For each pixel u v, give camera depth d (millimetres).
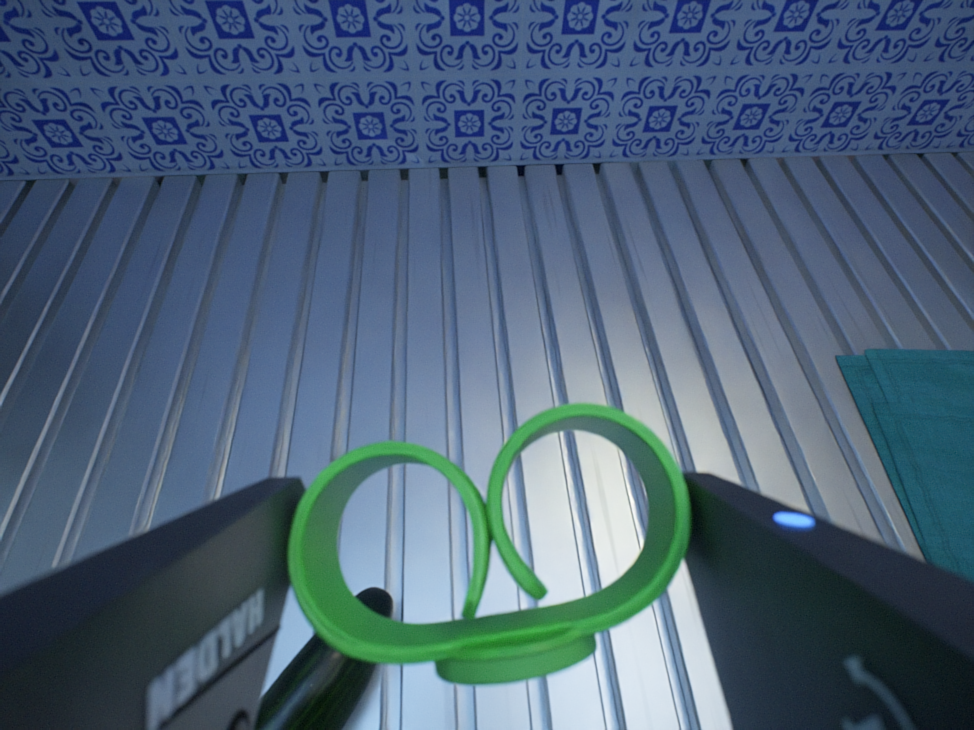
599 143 493
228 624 76
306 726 229
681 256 443
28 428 341
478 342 388
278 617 94
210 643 71
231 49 400
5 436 337
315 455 336
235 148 466
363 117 453
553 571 301
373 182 484
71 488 320
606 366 394
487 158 496
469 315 402
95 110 429
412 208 466
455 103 450
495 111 458
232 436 355
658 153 507
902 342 399
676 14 407
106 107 428
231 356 376
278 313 398
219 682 74
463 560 315
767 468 340
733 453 358
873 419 360
